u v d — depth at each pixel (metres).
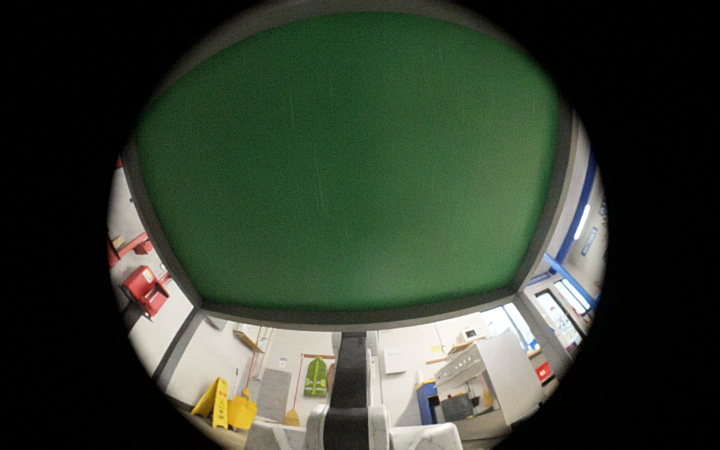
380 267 0.413
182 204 0.314
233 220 0.344
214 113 0.220
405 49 0.183
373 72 0.210
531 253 0.383
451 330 2.867
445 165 0.291
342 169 0.298
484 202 0.326
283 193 0.317
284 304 0.493
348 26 0.160
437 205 0.333
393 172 0.301
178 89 0.167
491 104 0.218
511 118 0.224
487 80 0.193
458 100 0.225
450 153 0.278
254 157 0.278
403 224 0.355
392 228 0.359
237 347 1.882
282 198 0.323
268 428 0.209
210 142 0.250
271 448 0.159
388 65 0.202
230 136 0.251
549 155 0.248
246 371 1.871
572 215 2.469
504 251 0.401
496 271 0.441
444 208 0.336
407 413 1.671
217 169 0.281
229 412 0.961
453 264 0.415
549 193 0.294
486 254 0.403
